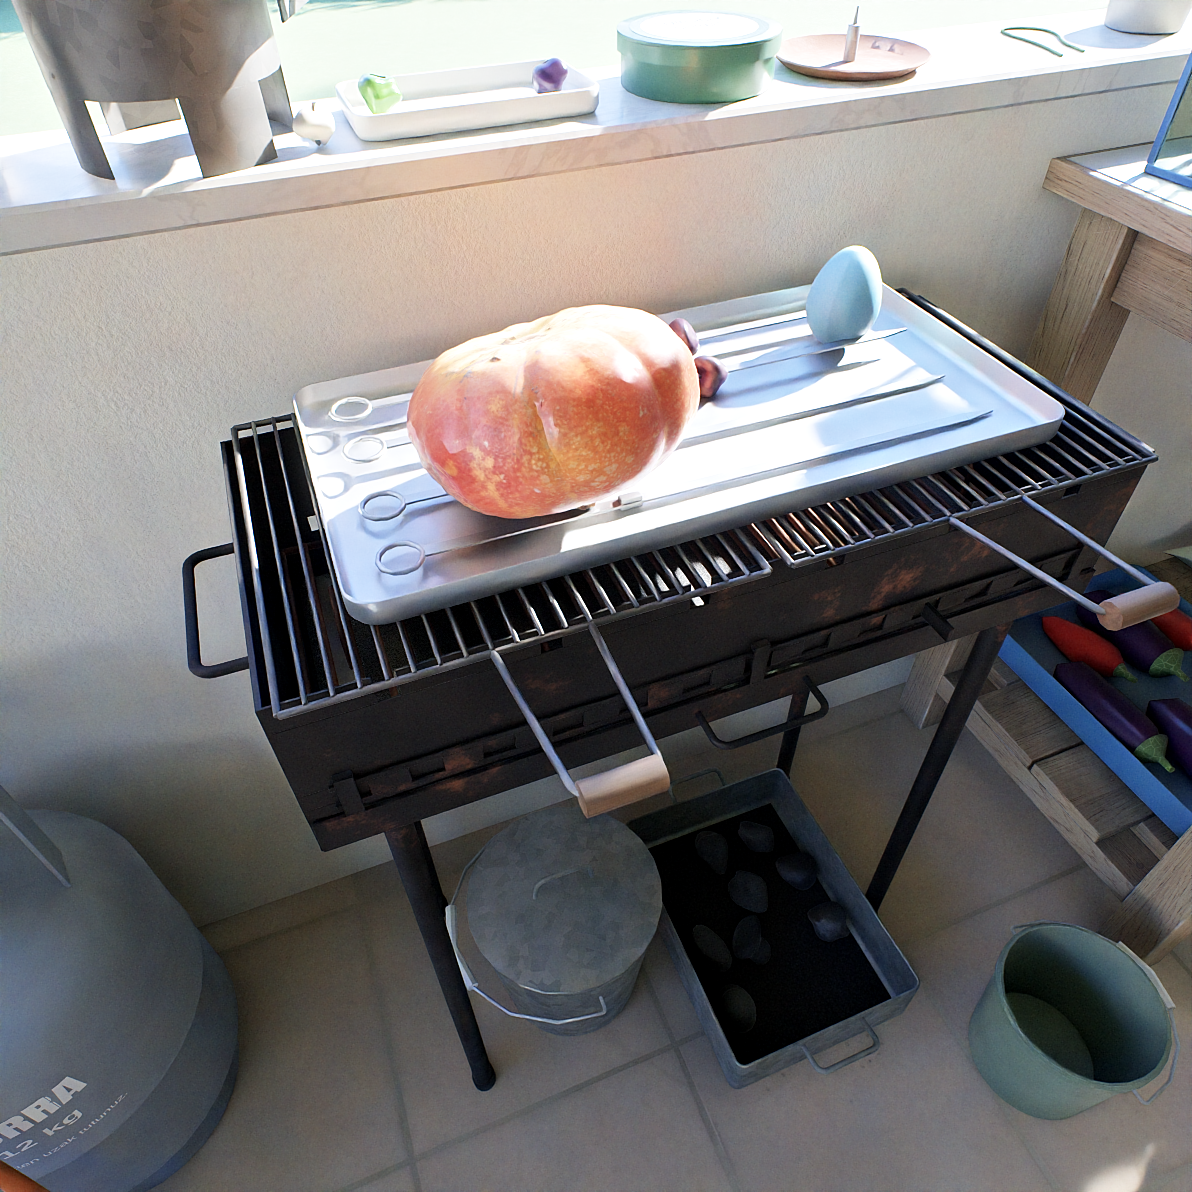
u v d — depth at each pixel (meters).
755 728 1.378
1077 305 0.900
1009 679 1.258
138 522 0.748
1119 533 1.402
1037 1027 1.058
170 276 0.629
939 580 0.629
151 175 0.607
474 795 0.582
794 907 1.173
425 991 1.104
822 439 0.622
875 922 1.087
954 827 1.263
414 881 0.659
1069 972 1.027
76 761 0.898
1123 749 1.110
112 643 0.819
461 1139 0.984
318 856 1.166
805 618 0.597
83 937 0.739
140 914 0.788
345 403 0.639
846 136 0.757
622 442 0.456
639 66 0.716
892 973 1.081
